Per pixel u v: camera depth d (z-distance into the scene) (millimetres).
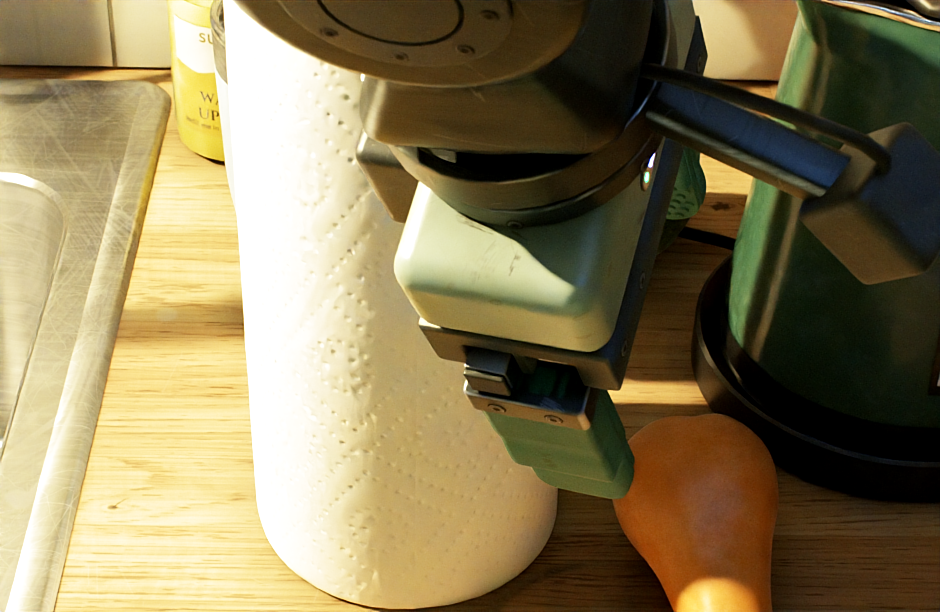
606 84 364
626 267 426
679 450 717
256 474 755
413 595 726
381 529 704
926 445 785
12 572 737
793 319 781
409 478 689
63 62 1054
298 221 633
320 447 689
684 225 895
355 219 621
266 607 730
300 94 601
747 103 372
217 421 818
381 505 697
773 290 787
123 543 755
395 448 679
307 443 693
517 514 725
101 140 994
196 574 743
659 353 867
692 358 857
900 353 761
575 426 454
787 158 385
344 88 591
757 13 1042
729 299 830
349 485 694
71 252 911
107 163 976
